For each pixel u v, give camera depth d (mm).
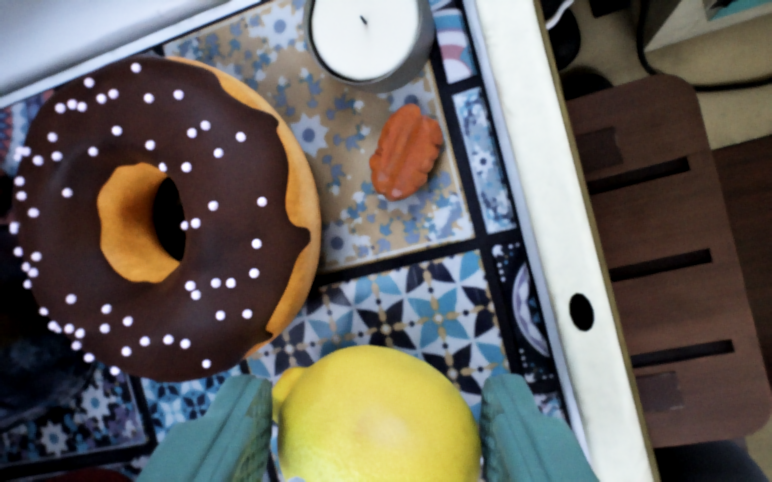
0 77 195
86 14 183
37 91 197
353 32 146
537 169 135
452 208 157
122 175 151
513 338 156
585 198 136
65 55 188
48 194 144
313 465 120
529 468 97
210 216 129
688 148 406
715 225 406
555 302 137
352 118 162
